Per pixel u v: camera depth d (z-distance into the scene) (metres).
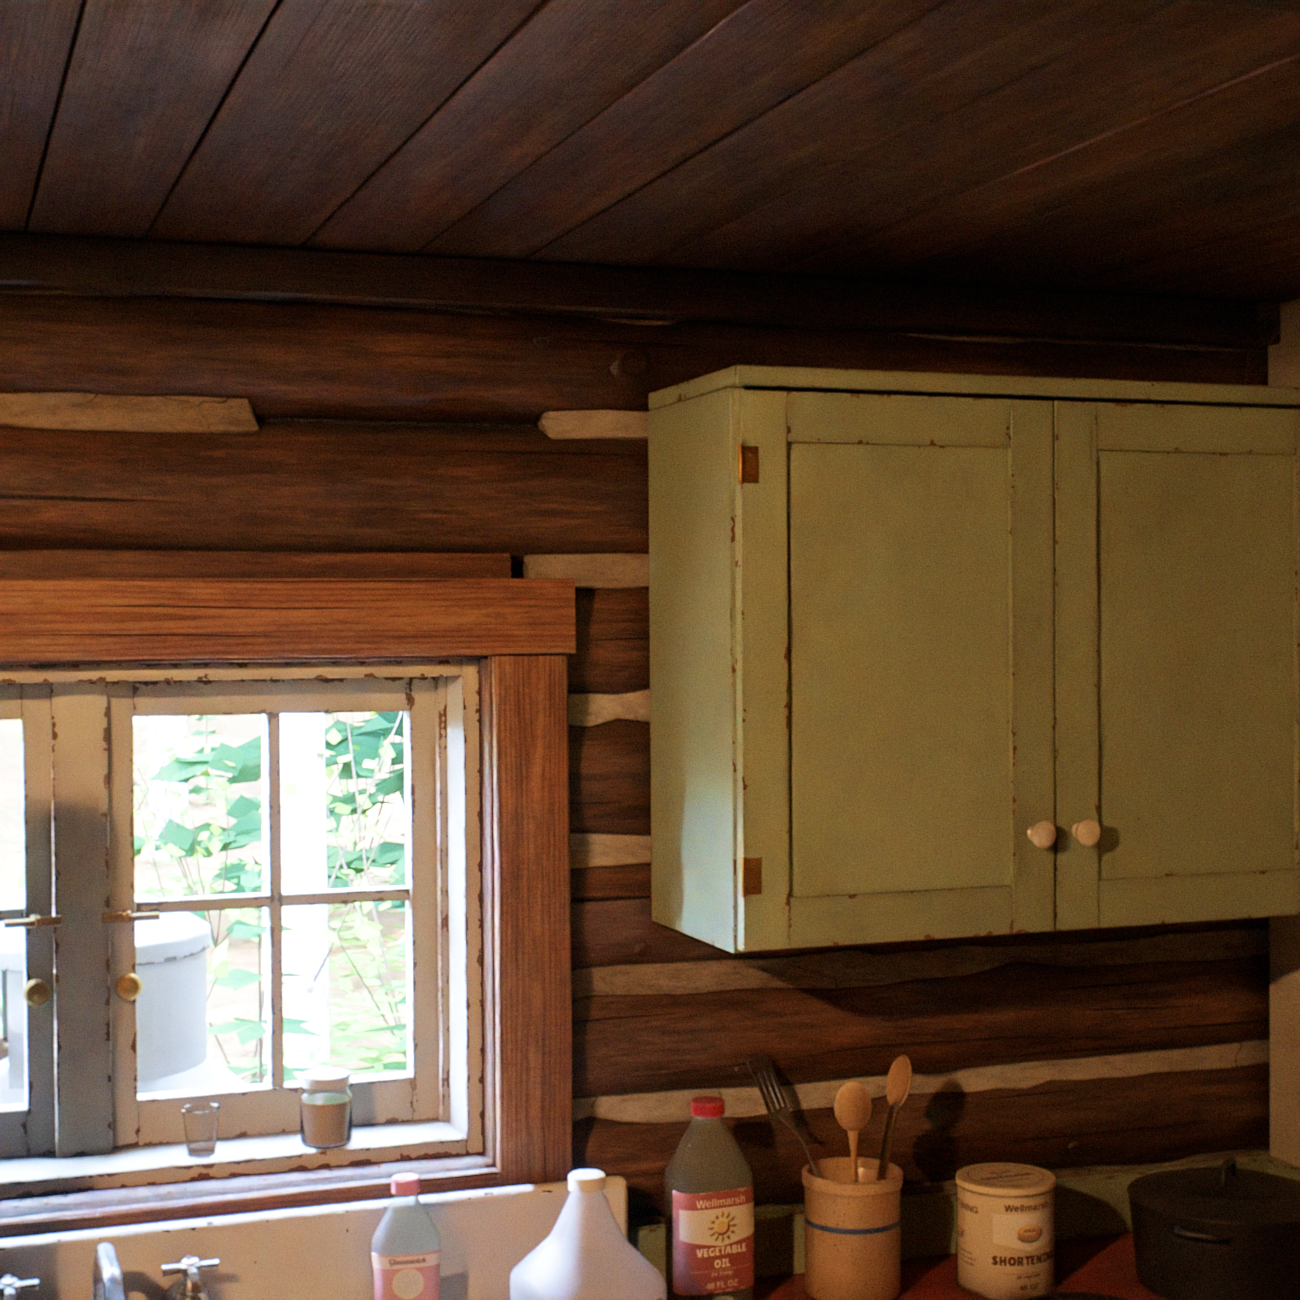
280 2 1.526
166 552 2.509
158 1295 2.430
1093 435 2.558
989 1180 2.680
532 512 2.656
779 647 2.415
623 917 2.709
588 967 2.716
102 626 2.432
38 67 1.690
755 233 2.433
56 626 2.414
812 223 2.374
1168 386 2.594
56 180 2.116
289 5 1.527
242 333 2.532
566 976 2.637
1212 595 2.630
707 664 2.490
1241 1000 3.039
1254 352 3.058
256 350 2.538
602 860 2.718
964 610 2.508
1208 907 2.625
